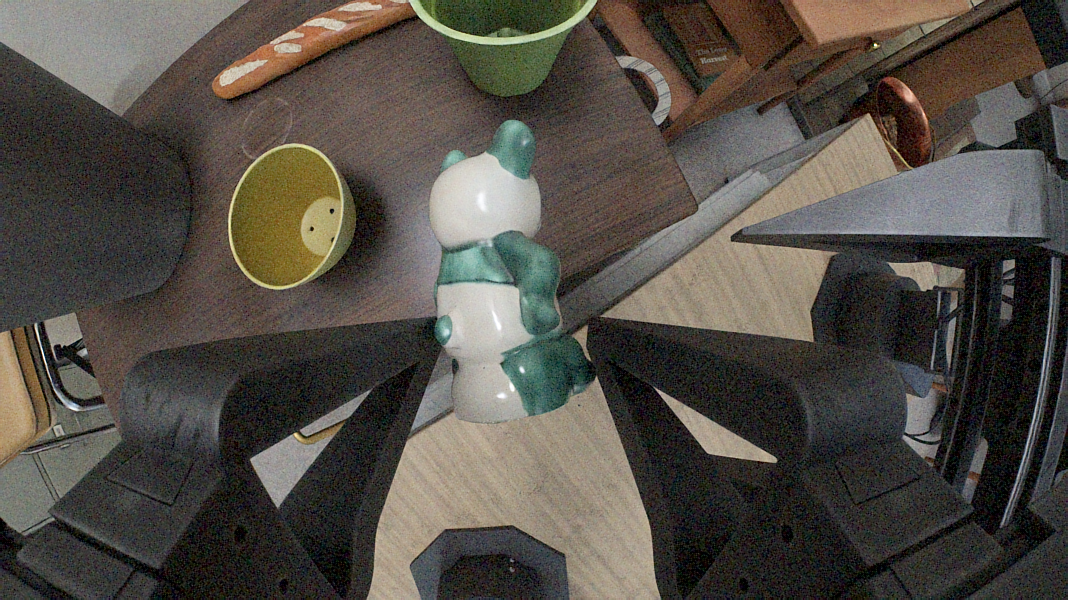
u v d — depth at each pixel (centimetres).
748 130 83.0
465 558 38.7
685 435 6.9
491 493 39.6
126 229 19.9
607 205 28.6
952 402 6.4
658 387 6.2
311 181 25.7
